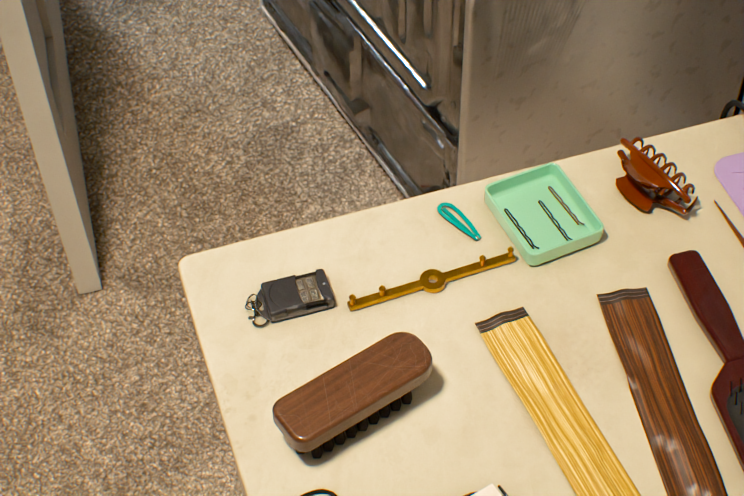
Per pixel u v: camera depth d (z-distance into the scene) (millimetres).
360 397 916
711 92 1997
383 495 908
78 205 1841
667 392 961
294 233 1073
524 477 916
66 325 1952
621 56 1802
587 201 1093
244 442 938
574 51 1738
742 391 943
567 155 1913
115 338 1935
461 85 1746
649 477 913
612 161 1125
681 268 1026
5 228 2087
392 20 1839
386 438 940
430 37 1743
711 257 1050
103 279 2013
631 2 1724
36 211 2111
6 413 1845
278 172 2162
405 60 1874
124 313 1967
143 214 2103
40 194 2137
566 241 1061
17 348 1924
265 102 2277
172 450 1803
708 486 901
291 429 899
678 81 1925
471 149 1778
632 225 1075
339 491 910
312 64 2246
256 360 987
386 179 2148
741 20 1894
